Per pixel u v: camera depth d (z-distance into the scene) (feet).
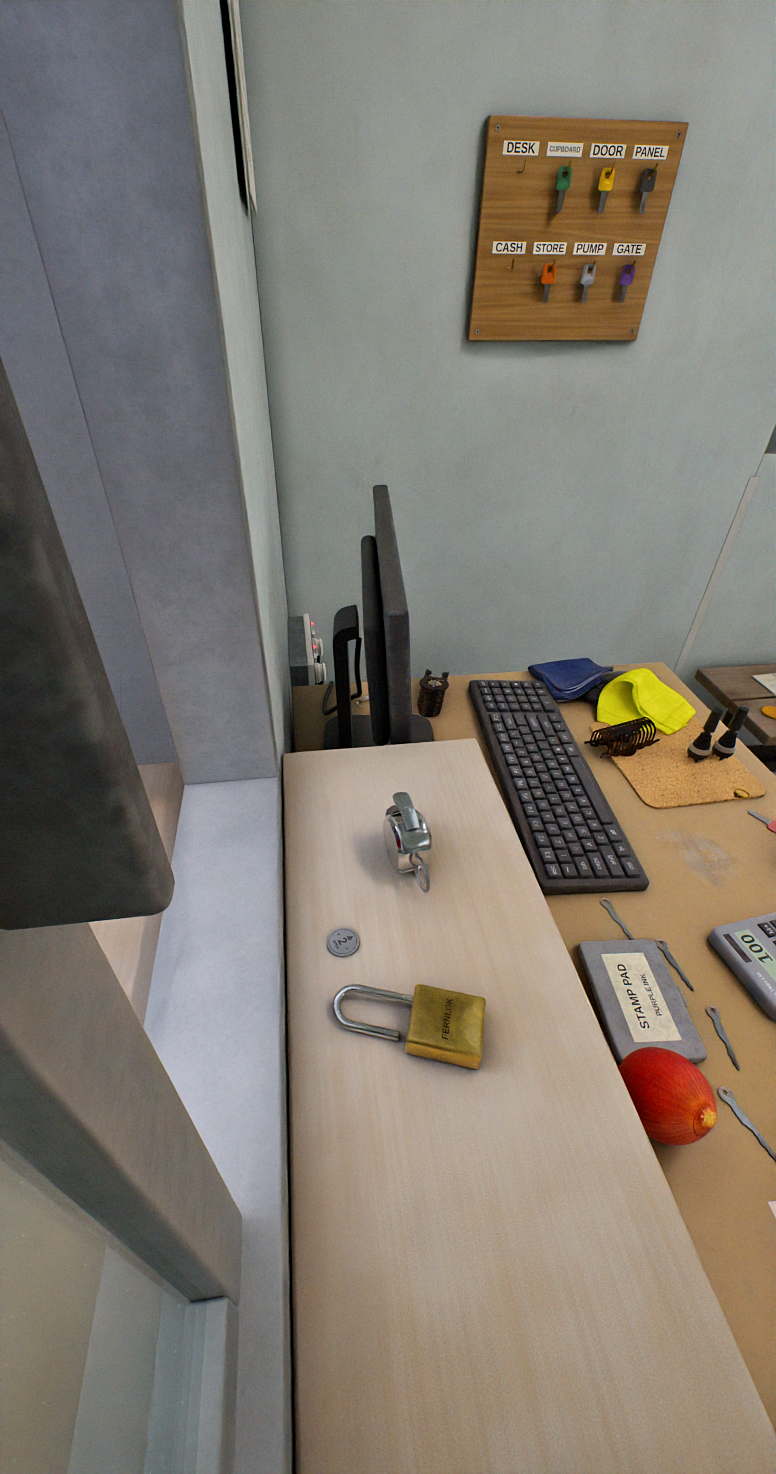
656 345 3.861
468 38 2.900
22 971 0.303
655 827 2.537
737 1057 1.796
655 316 3.756
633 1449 0.781
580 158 3.185
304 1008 1.244
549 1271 0.920
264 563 1.826
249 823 1.525
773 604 5.296
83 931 0.384
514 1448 0.781
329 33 2.831
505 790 2.650
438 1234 0.954
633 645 5.379
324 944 1.362
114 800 0.232
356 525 4.348
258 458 1.966
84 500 1.743
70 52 0.788
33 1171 0.394
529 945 1.364
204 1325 0.717
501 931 1.392
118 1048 0.429
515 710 3.092
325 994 1.268
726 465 4.431
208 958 1.226
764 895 2.264
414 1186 1.004
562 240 3.398
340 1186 1.003
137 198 0.885
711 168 3.333
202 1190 0.648
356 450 4.023
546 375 3.887
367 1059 1.164
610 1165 1.029
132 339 0.992
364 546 2.560
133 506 1.158
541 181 3.223
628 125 3.127
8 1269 0.917
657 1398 0.817
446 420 3.979
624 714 3.139
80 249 0.912
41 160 0.847
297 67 2.886
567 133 3.116
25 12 0.762
